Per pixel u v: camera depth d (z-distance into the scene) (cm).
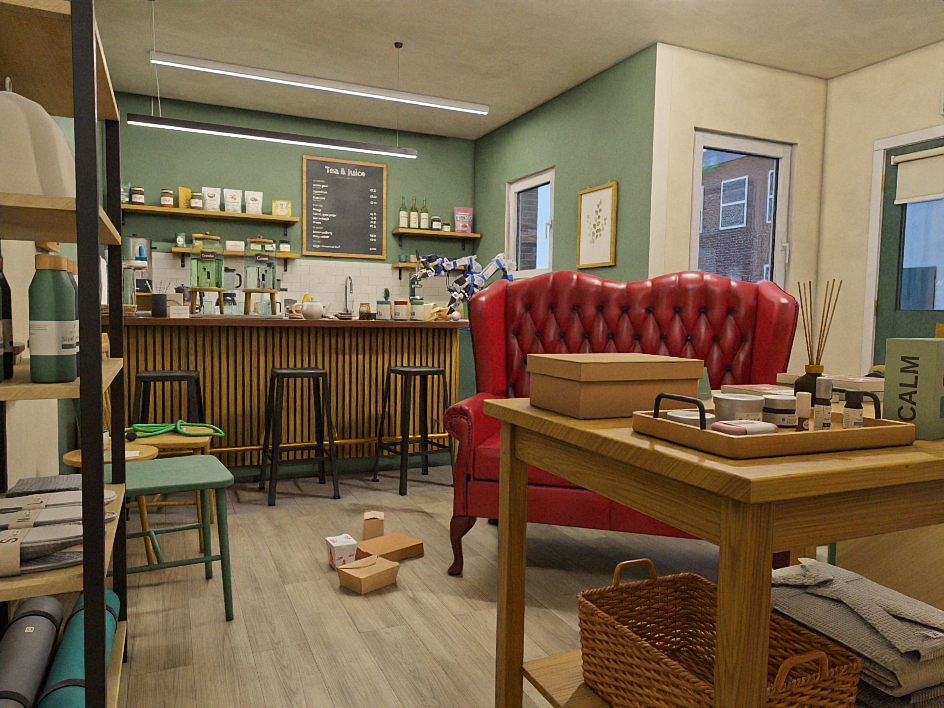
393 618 214.4
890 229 422.8
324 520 312.3
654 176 406.9
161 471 216.1
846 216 449.5
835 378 152.6
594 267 461.4
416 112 551.3
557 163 503.5
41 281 117.4
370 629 206.8
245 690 173.0
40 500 144.2
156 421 355.1
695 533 88.5
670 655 141.3
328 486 372.2
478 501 246.9
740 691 80.4
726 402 100.7
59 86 149.2
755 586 80.1
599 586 242.6
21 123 117.9
